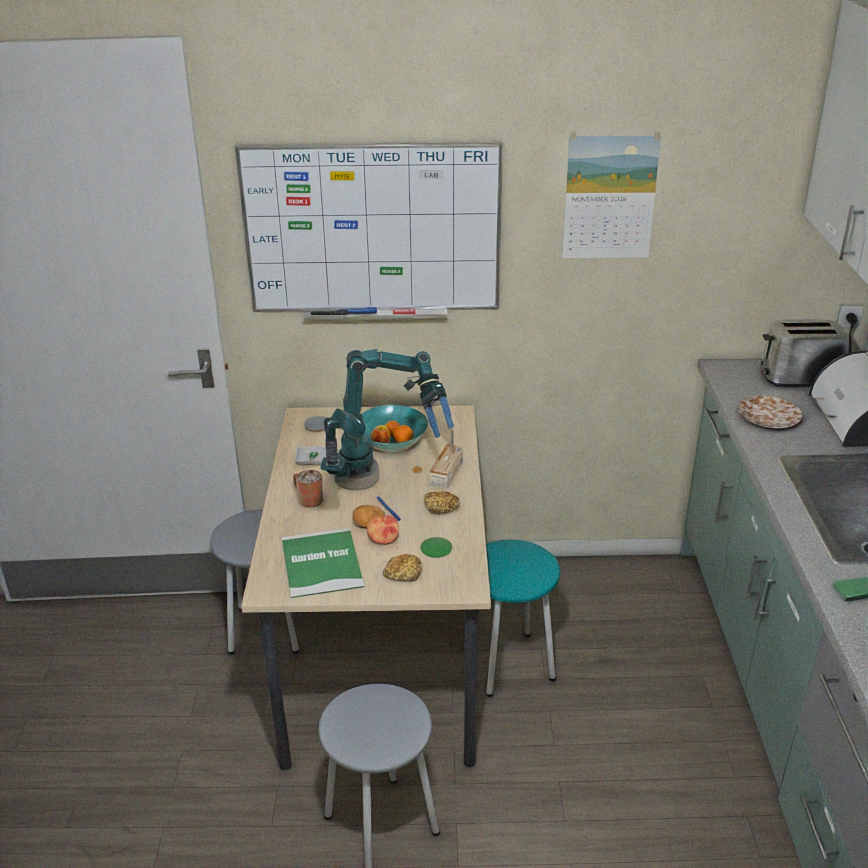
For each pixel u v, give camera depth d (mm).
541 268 3500
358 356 3092
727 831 3035
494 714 3442
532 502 4029
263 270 3467
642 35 3096
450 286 3514
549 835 3029
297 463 3411
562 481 3978
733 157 3305
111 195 3107
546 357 3685
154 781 3198
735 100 3207
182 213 3155
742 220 3422
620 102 3204
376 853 2977
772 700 3045
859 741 2401
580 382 3743
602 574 4071
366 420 3569
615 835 3027
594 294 3556
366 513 3083
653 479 3983
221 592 3981
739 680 3570
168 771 3232
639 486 3999
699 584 4016
